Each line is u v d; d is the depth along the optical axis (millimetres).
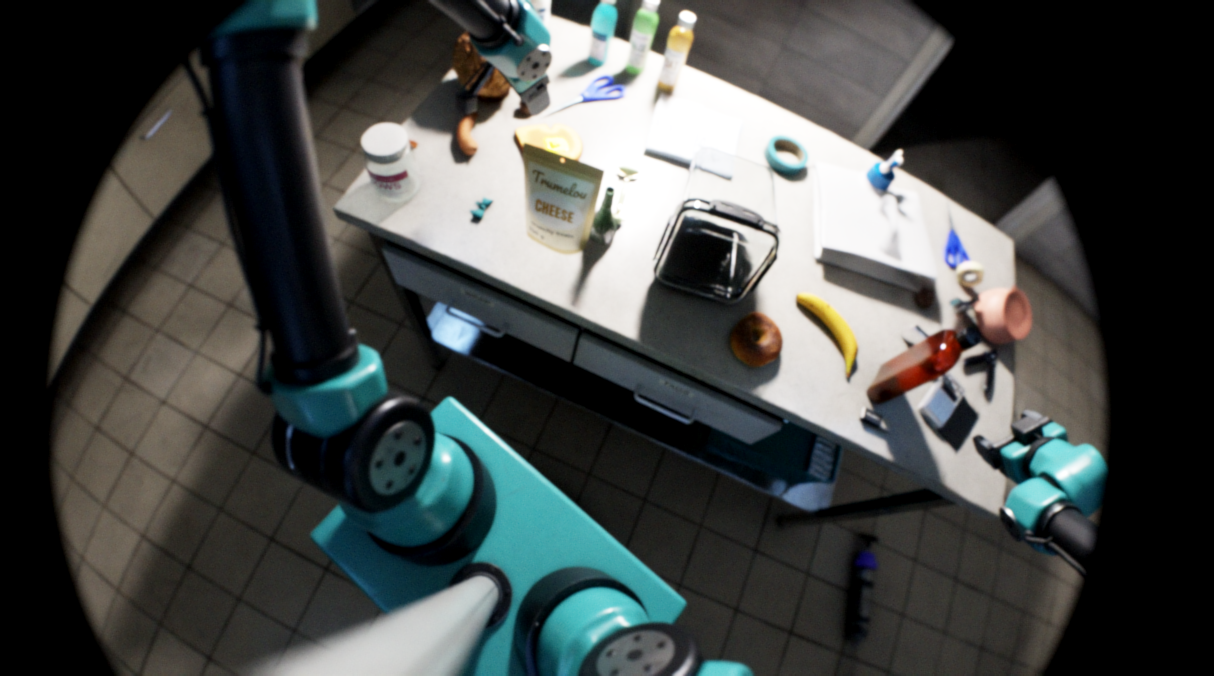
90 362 1436
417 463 502
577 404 1348
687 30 861
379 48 2012
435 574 633
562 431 1568
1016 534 507
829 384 821
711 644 1422
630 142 934
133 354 1467
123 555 1279
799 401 803
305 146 312
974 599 1557
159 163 1403
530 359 1372
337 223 1704
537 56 516
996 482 807
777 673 1416
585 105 953
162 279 1560
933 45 1504
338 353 399
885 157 2181
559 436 1561
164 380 1457
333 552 625
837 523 1584
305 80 1910
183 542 1321
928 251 887
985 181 2268
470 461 642
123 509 1319
